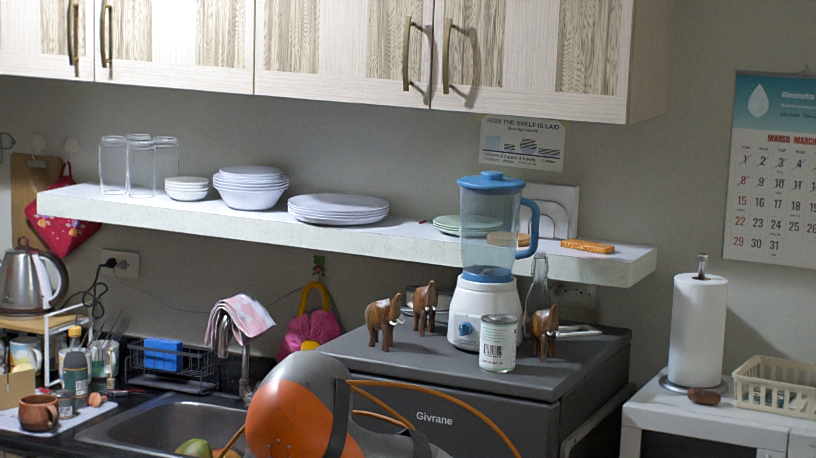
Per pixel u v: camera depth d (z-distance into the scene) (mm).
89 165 4034
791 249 3283
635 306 3456
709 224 3353
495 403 2968
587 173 3454
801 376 3321
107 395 3863
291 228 3538
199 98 3857
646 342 3458
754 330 3349
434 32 3212
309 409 1977
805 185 3249
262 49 3393
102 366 3995
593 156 3441
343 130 3699
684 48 3315
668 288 3416
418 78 3244
